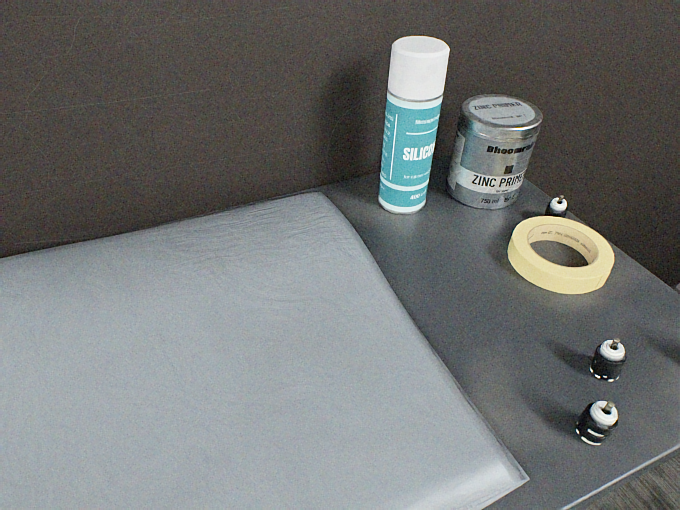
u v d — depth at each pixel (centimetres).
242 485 35.9
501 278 54.1
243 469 36.8
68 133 51.0
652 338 47.9
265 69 55.4
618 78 81.7
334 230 56.7
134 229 61.5
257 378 43.0
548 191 94.3
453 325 48.9
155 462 37.2
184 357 44.2
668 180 111.3
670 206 120.1
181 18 48.5
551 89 76.7
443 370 44.2
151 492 35.5
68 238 58.6
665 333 48.4
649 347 47.1
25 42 44.5
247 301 48.8
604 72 79.3
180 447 38.1
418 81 50.7
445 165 72.2
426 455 37.9
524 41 68.4
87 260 50.7
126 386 41.9
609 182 101.4
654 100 89.8
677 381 44.2
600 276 51.2
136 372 42.8
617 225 115.0
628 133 93.0
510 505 35.9
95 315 45.5
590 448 39.3
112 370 42.7
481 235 59.8
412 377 43.4
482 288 52.9
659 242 131.2
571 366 45.3
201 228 56.9
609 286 53.3
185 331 45.9
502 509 35.7
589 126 86.7
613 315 50.1
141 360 43.6
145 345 44.5
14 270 49.2
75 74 47.8
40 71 46.4
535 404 42.2
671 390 43.5
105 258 51.2
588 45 74.0
